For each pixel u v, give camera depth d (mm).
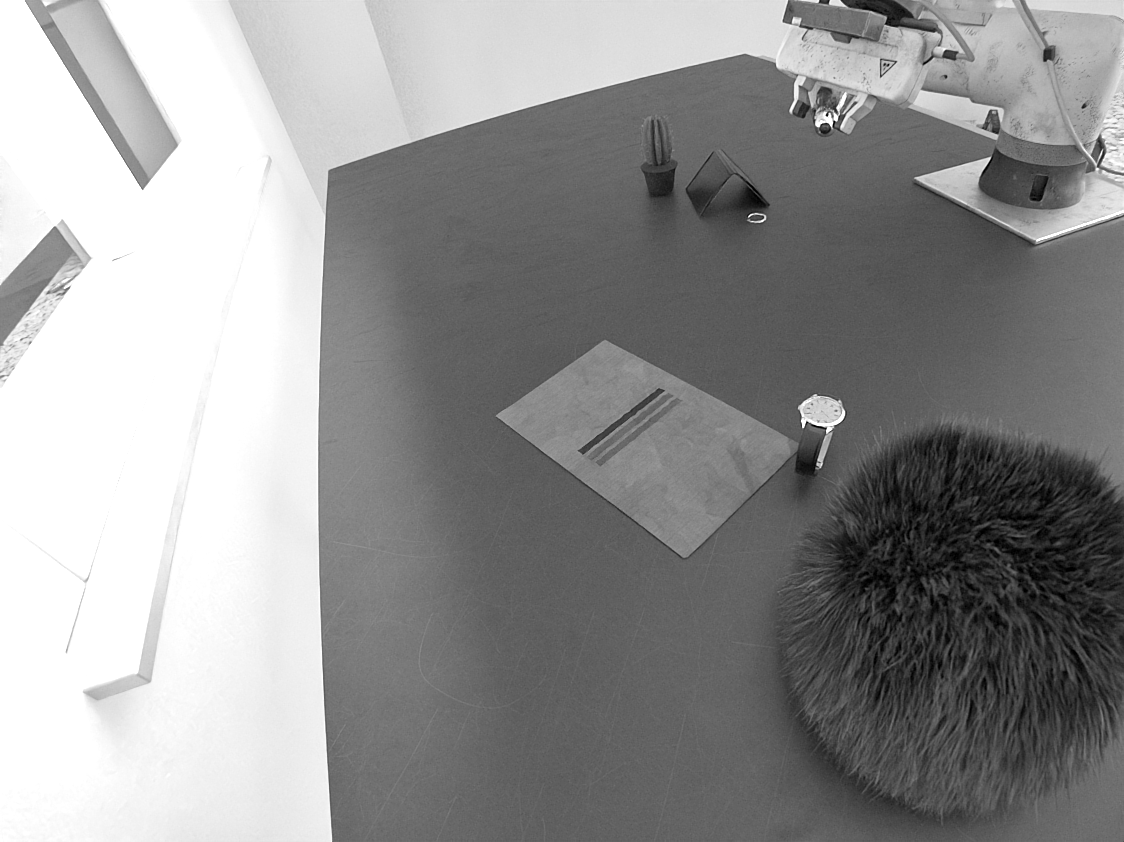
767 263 831
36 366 452
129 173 649
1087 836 321
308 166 1663
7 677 279
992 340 642
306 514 820
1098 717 275
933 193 898
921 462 348
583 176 1169
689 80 1540
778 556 510
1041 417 554
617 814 392
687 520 553
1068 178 770
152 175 1059
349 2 1420
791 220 906
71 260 947
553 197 1120
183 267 720
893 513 352
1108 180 851
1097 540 288
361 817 418
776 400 640
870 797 367
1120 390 556
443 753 443
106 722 334
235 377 730
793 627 406
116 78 937
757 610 479
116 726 341
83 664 335
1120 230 747
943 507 324
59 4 841
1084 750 264
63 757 294
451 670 492
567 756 427
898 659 306
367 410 761
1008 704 286
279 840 460
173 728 392
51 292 846
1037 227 771
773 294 776
